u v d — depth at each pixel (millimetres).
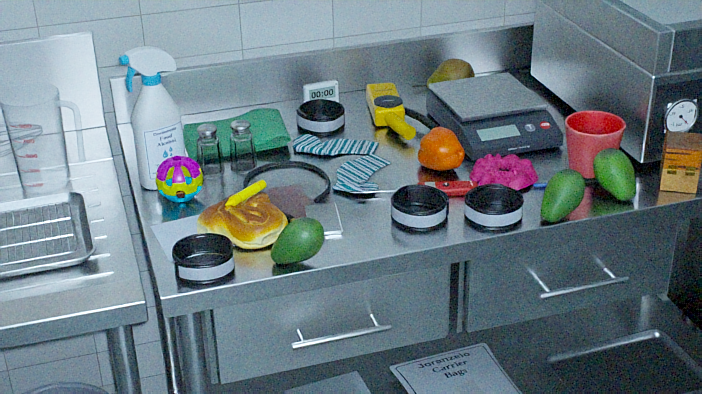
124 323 1545
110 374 2408
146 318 1553
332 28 2161
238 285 1574
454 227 1706
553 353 2456
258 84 2147
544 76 2172
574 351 2472
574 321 2601
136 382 1647
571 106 2077
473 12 2243
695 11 1969
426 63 2243
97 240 1702
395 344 1741
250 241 1646
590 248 1771
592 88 1981
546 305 1803
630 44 1822
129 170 1914
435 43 2226
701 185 1815
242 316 1619
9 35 1968
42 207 1791
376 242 1670
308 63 2158
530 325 2590
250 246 1649
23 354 2311
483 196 1757
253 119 2042
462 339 2545
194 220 1744
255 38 2120
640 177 1846
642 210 1749
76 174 1913
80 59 2009
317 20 2142
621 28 1843
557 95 2130
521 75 2279
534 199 1784
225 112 2137
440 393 2304
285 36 2138
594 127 1883
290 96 2182
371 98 2086
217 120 2072
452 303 1792
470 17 2247
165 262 1630
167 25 2051
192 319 1617
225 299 1579
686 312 2722
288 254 1582
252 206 1679
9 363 2311
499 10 2260
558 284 1788
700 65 1791
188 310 1568
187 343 1638
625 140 1893
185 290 1559
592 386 2375
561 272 1777
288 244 1574
